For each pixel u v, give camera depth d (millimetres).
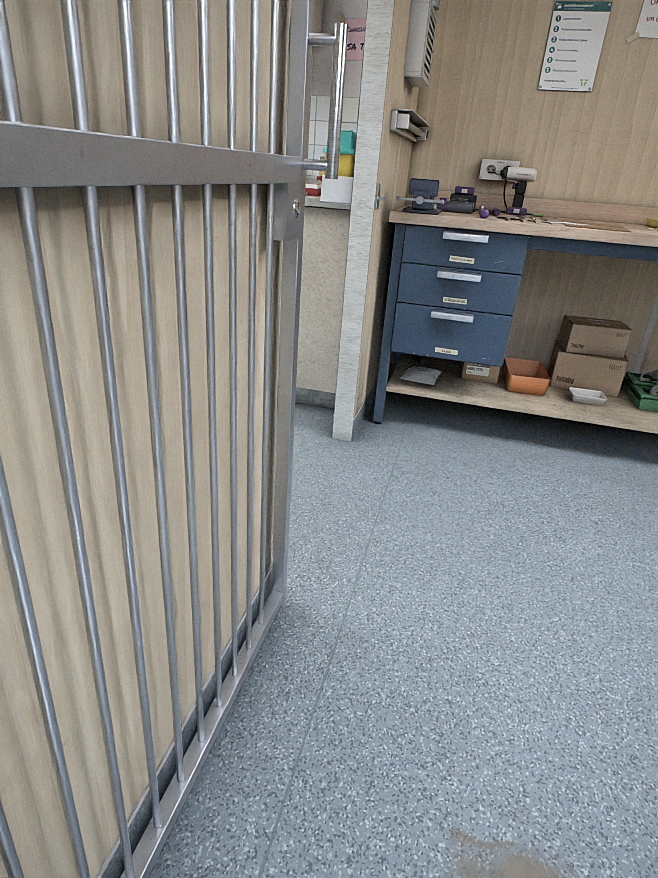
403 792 996
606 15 2142
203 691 1043
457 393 2348
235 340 821
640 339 2580
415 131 2173
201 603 964
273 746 1057
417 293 2145
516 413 2666
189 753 973
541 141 2367
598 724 1149
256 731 1083
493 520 1813
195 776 956
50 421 516
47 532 539
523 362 2591
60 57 453
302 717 1117
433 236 2046
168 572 736
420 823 950
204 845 897
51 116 455
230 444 896
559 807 990
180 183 581
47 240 474
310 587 1464
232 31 656
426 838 929
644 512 1922
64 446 490
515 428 2503
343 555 1595
